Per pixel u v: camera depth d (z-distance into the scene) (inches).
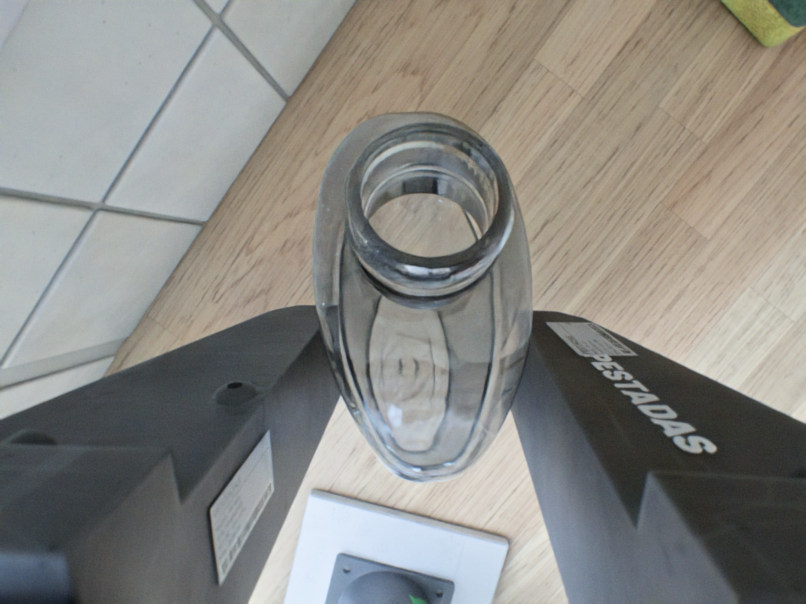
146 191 9.25
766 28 10.72
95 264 9.36
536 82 11.67
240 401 2.53
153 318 12.87
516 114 11.78
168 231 10.98
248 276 12.60
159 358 3.16
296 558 13.11
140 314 12.52
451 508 13.12
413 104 11.87
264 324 3.86
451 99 11.81
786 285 11.97
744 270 11.97
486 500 13.04
